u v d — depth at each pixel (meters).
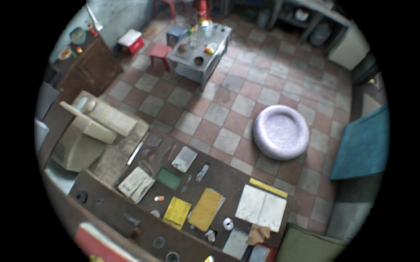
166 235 0.608
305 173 1.955
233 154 2.013
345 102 2.354
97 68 1.890
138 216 0.628
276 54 2.623
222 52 2.406
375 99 2.423
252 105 2.264
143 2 2.461
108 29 2.130
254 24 2.876
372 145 1.479
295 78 2.462
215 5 2.867
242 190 1.165
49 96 0.749
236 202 1.136
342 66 2.627
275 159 2.008
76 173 1.157
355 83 2.453
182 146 1.265
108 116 1.304
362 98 2.405
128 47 2.346
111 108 1.344
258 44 2.687
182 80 2.371
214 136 2.086
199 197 1.140
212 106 2.237
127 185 1.096
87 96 1.396
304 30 2.678
